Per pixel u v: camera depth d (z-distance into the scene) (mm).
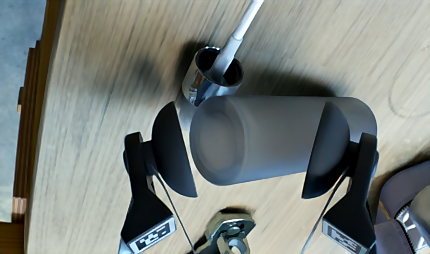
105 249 296
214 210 294
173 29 190
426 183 303
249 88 225
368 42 223
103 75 197
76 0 168
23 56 952
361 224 143
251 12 167
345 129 163
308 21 204
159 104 218
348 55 226
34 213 252
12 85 997
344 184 313
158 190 264
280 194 300
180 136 160
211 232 297
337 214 146
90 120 213
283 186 294
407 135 291
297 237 351
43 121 207
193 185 165
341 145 159
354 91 246
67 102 202
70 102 203
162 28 188
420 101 269
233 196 288
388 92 255
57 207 253
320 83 235
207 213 294
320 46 217
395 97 259
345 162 165
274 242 347
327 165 157
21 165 365
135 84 205
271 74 222
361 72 237
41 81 425
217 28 195
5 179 1204
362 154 158
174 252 320
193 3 183
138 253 165
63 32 177
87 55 188
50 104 200
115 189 254
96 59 190
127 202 265
